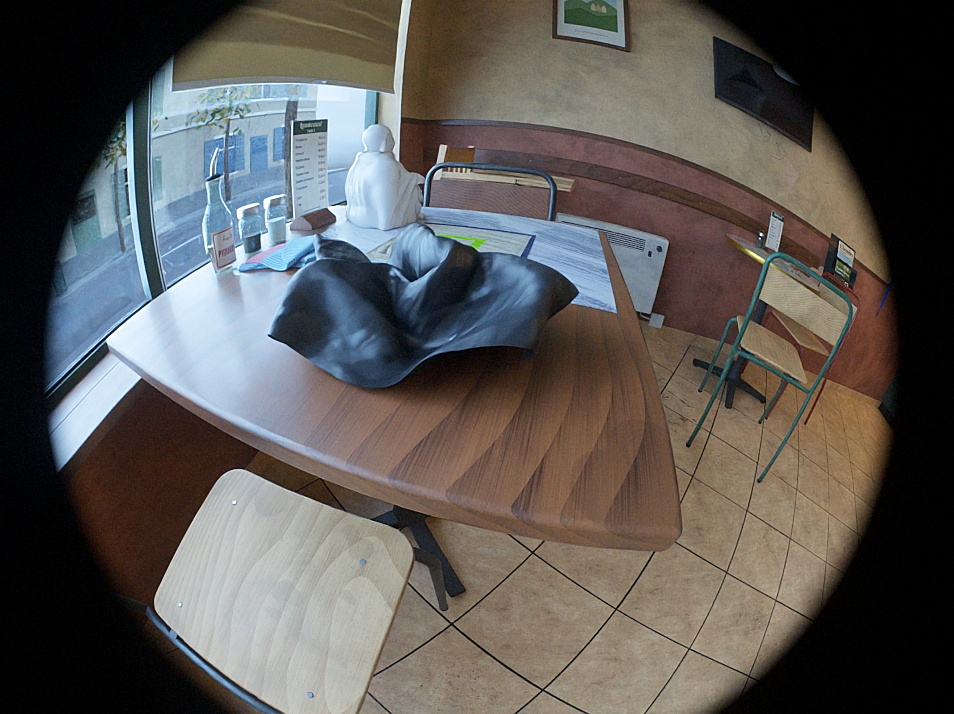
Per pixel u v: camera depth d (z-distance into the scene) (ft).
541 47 3.722
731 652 1.453
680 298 5.575
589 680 1.658
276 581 1.106
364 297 0.841
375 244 1.666
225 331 0.959
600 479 0.605
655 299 5.759
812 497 2.710
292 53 1.873
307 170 1.852
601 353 0.957
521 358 0.833
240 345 0.897
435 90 4.645
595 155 4.694
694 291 5.403
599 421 0.734
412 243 1.026
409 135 4.715
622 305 1.240
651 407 0.775
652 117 3.947
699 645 1.671
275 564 1.177
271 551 1.227
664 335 6.060
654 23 2.668
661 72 3.326
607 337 1.033
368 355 0.815
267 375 0.795
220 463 2.555
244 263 1.468
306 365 0.839
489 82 4.373
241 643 0.774
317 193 2.034
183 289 1.280
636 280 5.402
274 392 0.746
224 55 1.193
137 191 1.297
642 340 1.036
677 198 4.581
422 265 0.928
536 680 1.723
